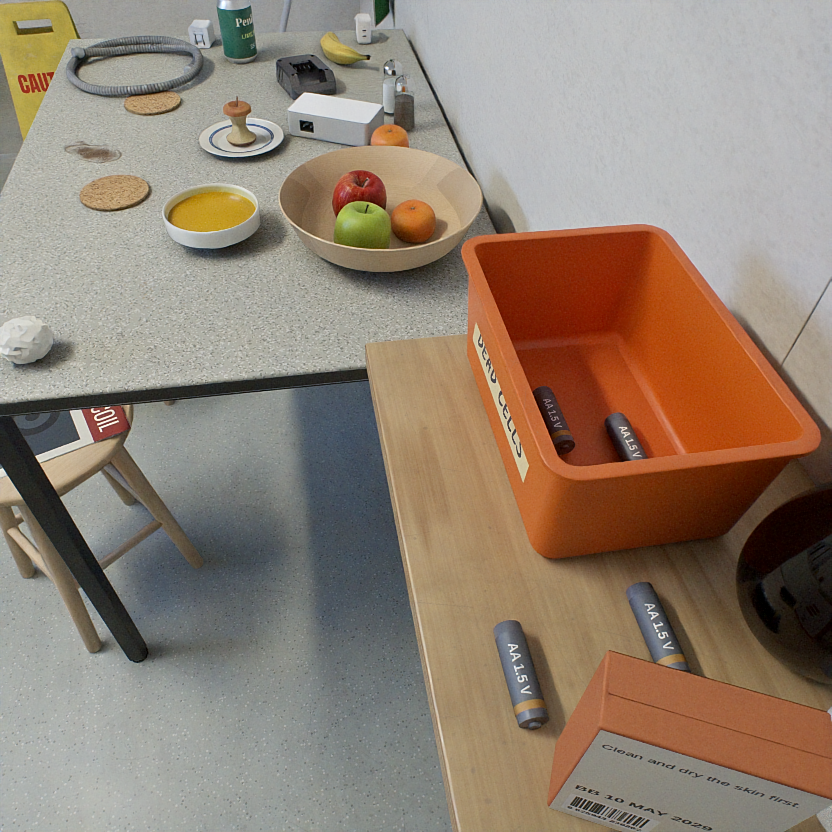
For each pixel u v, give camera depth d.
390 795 1.159
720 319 0.390
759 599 0.323
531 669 0.327
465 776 0.306
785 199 0.424
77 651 1.315
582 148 0.709
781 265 0.434
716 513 0.366
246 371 0.782
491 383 0.416
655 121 0.564
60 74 1.331
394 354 0.495
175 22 2.342
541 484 0.341
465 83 1.133
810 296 0.412
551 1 0.748
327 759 1.195
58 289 0.876
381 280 0.905
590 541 0.367
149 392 0.767
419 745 1.215
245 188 1.057
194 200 0.970
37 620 1.356
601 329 0.503
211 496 1.568
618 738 0.226
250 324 0.838
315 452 1.664
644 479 0.326
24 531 1.493
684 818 0.260
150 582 1.418
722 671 0.342
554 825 0.294
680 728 0.225
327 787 1.165
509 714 0.325
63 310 0.848
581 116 0.703
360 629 1.359
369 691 1.277
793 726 0.226
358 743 1.215
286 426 1.719
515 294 0.468
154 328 0.829
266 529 1.512
